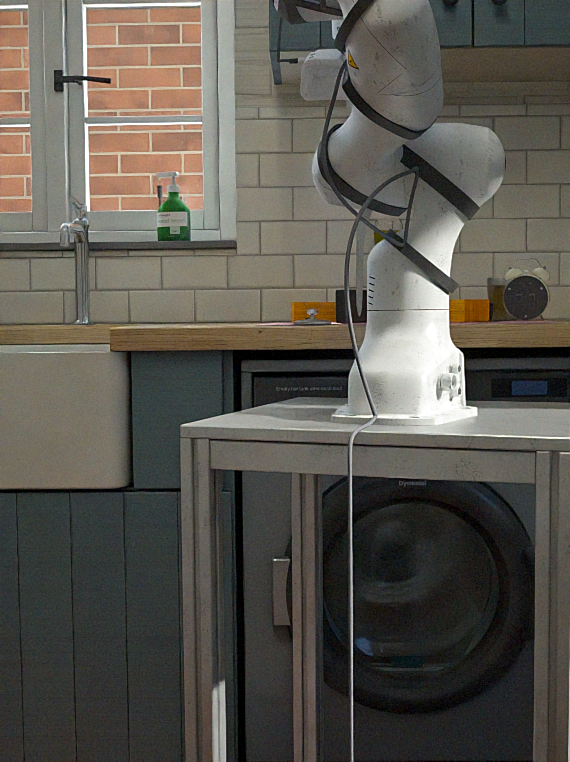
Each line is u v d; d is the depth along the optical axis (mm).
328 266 2370
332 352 2130
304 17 1544
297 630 1685
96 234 2531
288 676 1866
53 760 1846
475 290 2366
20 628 1836
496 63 2164
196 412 1802
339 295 1852
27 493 1816
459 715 1864
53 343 2230
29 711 1841
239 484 1956
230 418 1367
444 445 1176
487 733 1865
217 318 2383
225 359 1813
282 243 2369
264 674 1866
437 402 1324
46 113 2515
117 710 1837
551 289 2363
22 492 1818
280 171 2358
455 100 2346
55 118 2515
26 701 1840
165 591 1822
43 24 2501
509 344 1756
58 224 2532
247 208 2365
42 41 2524
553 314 2367
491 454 1160
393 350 1322
